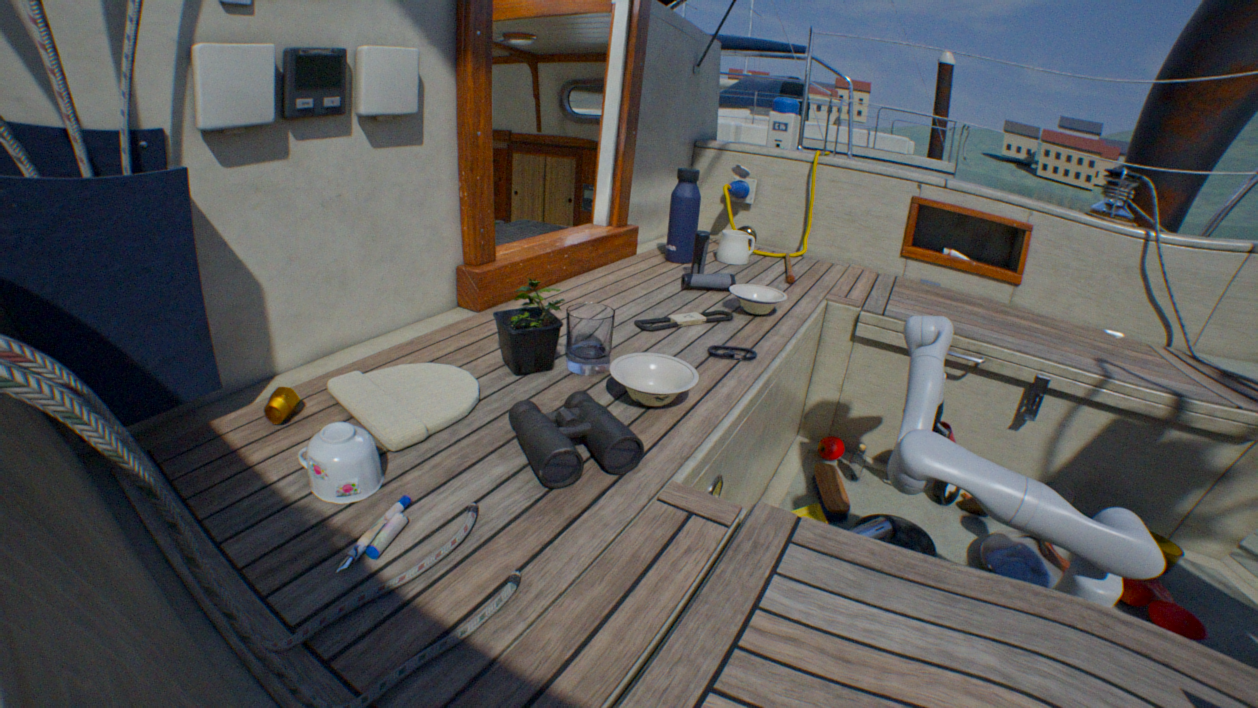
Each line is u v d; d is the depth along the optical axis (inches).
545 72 95.82
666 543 21.82
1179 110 74.39
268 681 13.08
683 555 21.13
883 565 20.58
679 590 19.36
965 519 46.73
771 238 75.77
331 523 20.56
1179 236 48.78
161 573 16.13
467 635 16.29
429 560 19.04
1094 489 44.19
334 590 17.30
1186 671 15.03
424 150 38.47
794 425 56.96
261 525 19.54
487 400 31.43
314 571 17.93
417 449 26.30
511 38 77.16
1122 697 13.96
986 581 19.12
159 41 20.40
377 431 25.97
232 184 26.39
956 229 69.72
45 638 3.93
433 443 26.94
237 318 28.86
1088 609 17.02
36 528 5.81
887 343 52.21
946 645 16.25
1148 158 78.74
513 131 105.64
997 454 49.47
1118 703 13.78
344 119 31.83
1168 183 77.11
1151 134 77.98
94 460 21.18
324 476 21.24
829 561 20.92
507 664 15.66
